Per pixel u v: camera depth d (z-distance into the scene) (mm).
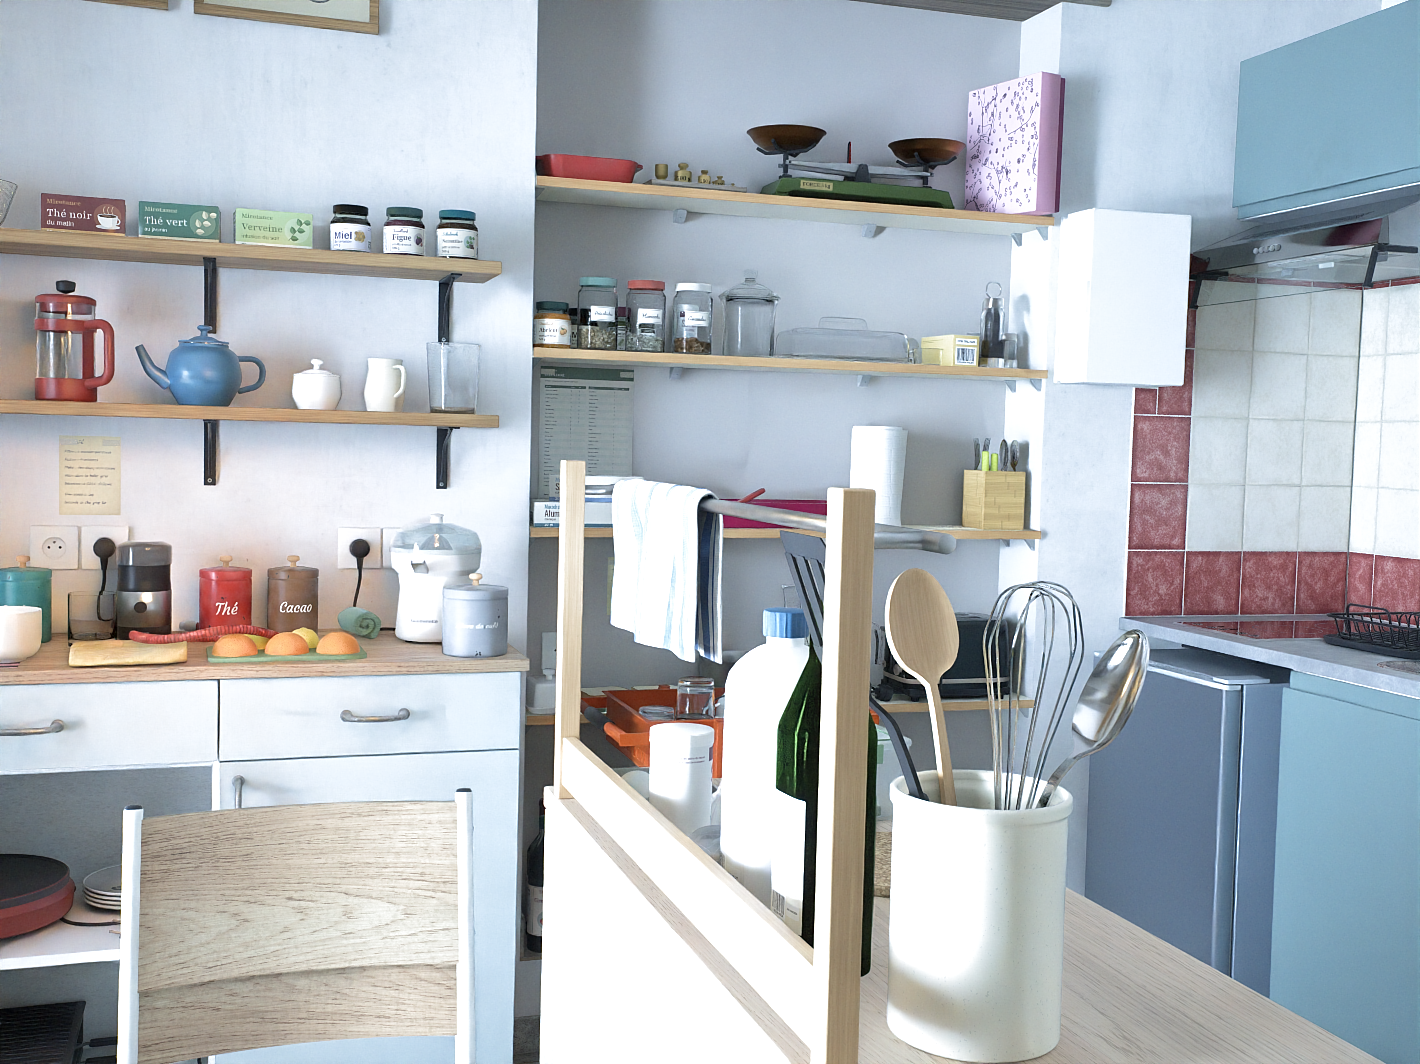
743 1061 986
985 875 908
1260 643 3130
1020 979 915
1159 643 3581
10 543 2788
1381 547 3619
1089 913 1217
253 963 1609
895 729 930
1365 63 3134
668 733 1321
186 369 2703
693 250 3344
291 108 2890
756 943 981
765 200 3187
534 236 3231
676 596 1338
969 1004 914
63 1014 2761
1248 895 3062
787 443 3444
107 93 2789
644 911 1218
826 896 858
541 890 3159
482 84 2999
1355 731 2781
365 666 2547
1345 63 3189
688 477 3375
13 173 2750
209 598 2753
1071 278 3372
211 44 2839
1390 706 2722
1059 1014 947
